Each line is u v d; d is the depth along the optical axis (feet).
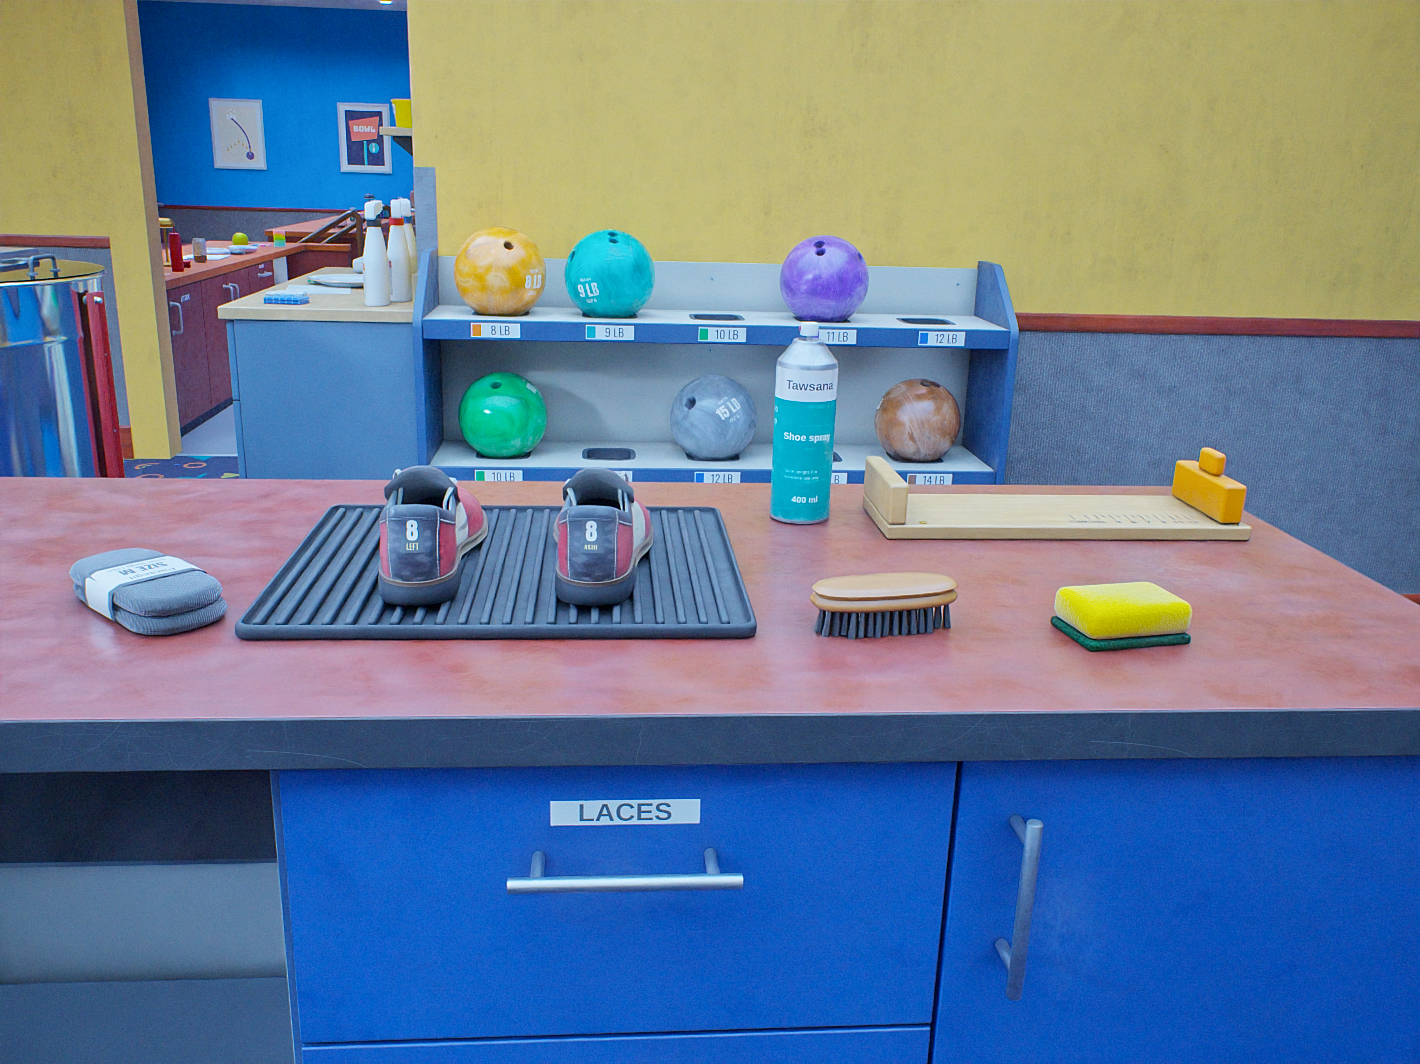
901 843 2.986
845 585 3.262
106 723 2.652
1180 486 4.516
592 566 3.254
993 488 4.846
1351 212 10.250
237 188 51.101
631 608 3.377
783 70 9.546
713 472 9.409
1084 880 3.061
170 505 4.271
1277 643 3.300
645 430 10.258
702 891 2.980
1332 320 10.499
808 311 9.370
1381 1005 3.257
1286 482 10.932
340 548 3.818
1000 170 9.911
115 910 4.967
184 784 4.726
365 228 31.733
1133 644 3.226
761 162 9.739
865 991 3.107
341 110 50.508
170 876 4.942
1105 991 3.169
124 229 15.964
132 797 4.678
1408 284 10.477
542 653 3.083
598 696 2.844
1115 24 9.646
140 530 3.980
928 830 2.981
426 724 2.714
